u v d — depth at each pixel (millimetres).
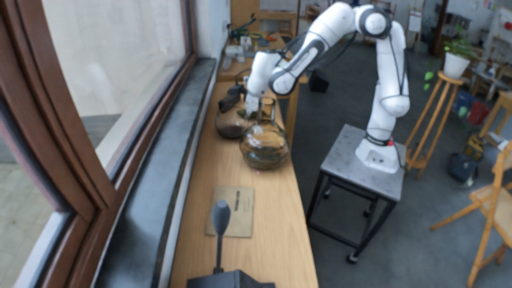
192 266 516
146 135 592
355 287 1123
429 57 5801
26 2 173
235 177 762
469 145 1527
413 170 1883
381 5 5329
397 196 848
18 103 202
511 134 2441
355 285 1133
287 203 677
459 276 1055
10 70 184
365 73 3918
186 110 765
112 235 388
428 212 1498
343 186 1493
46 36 218
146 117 633
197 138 902
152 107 680
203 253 546
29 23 186
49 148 261
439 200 1581
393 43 691
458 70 1121
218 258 402
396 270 1173
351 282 1150
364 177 942
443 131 2429
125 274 330
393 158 943
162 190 487
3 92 180
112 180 440
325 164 1011
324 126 2445
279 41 2276
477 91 3430
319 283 1163
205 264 522
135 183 500
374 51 5448
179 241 570
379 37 669
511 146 787
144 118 629
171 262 518
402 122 2562
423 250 1253
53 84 244
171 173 529
